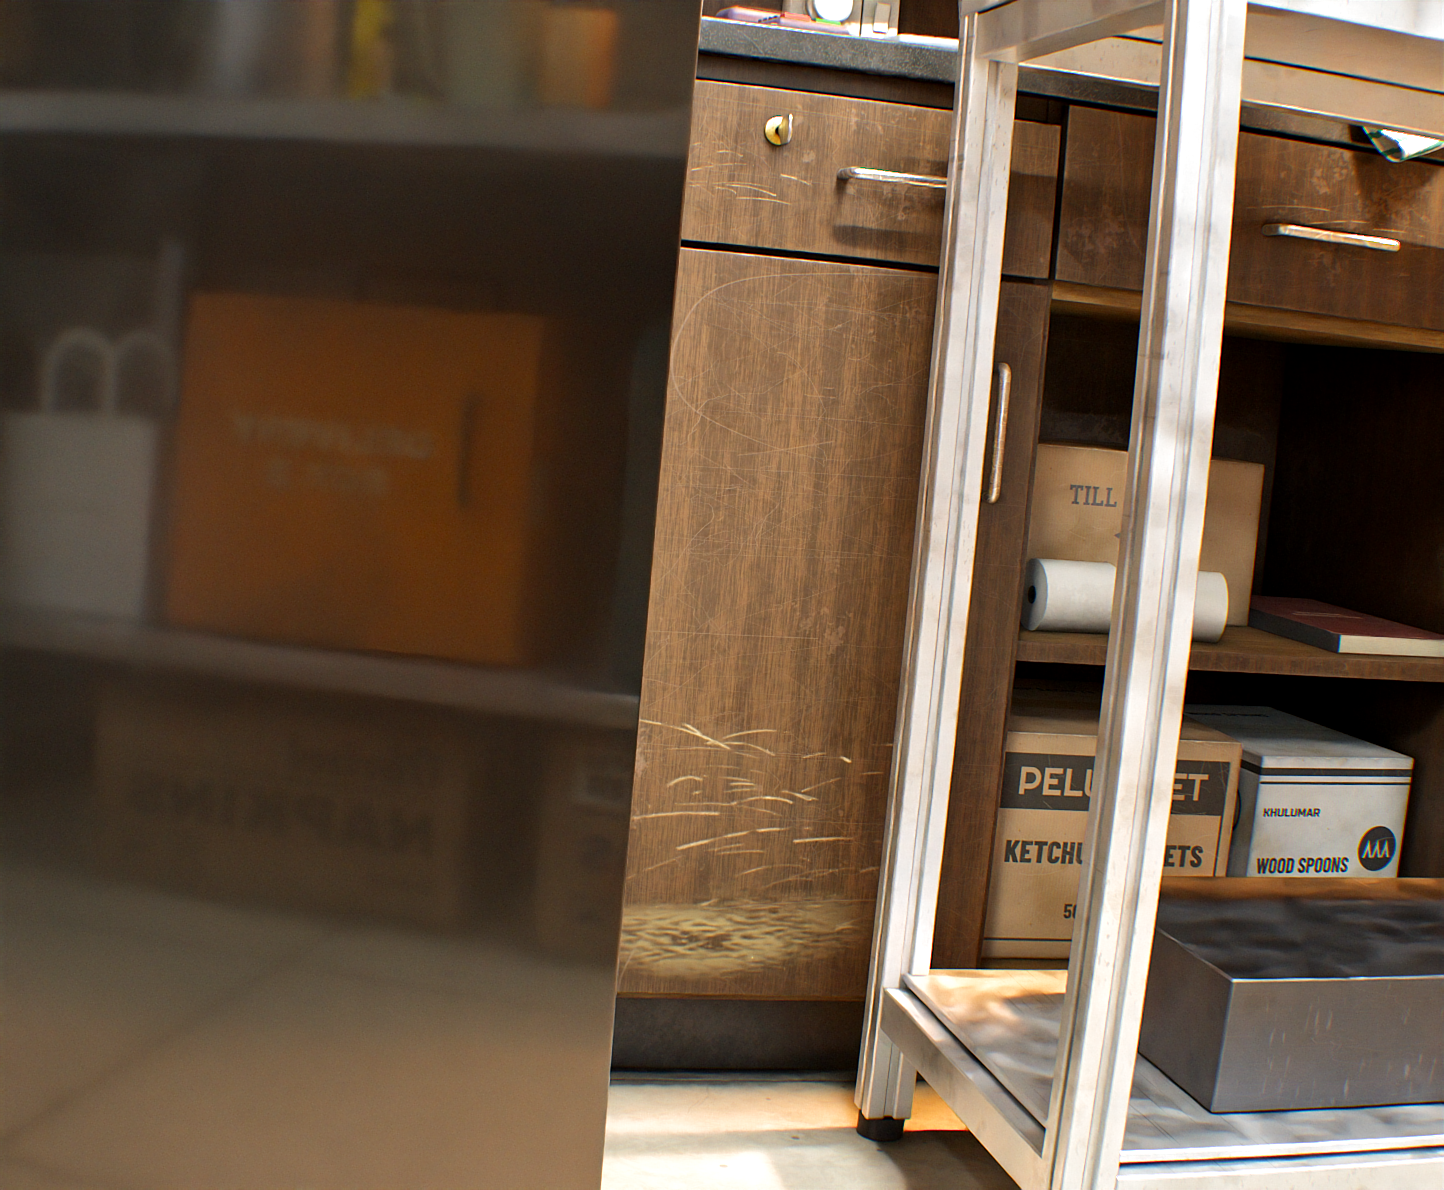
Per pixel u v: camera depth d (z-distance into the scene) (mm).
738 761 1846
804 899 1875
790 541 1831
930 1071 1634
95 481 517
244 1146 576
